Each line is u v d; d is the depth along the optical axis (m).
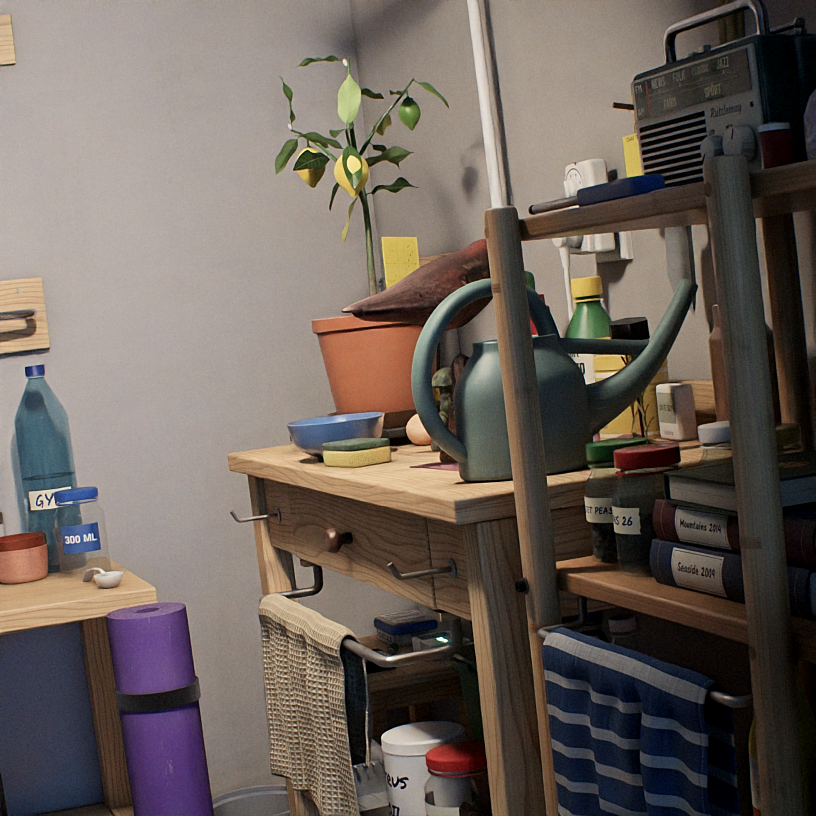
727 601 1.207
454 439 1.607
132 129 2.751
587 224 1.281
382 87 2.760
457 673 2.533
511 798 1.554
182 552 2.815
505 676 1.545
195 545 2.821
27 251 2.708
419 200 2.673
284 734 2.133
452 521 1.521
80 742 2.776
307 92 2.842
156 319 2.781
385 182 2.814
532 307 1.628
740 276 1.041
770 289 1.491
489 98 2.271
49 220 2.717
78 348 2.743
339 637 1.819
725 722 1.141
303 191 2.849
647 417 1.829
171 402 2.796
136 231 2.763
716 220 1.043
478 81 2.269
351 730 1.899
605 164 1.998
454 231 2.549
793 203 1.202
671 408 1.780
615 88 1.984
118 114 2.743
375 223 2.892
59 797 2.769
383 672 2.534
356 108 2.112
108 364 2.760
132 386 2.774
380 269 2.899
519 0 2.202
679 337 1.926
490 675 1.547
